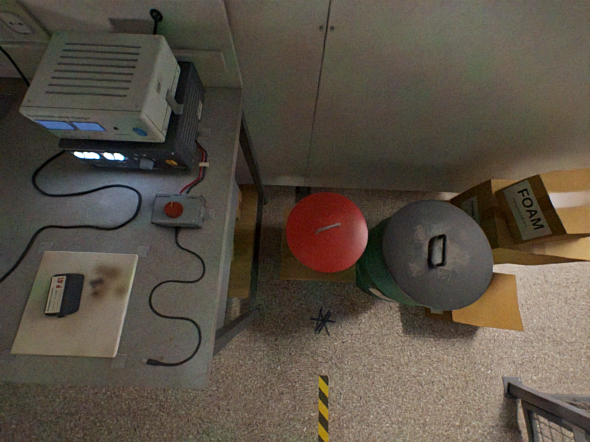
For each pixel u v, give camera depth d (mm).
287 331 1308
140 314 493
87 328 476
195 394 1215
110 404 1195
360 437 1178
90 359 468
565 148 935
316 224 841
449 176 1199
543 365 1287
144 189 572
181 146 515
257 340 1292
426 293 790
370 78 656
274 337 1298
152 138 462
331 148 995
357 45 568
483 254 832
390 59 599
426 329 1326
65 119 415
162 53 455
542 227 800
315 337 1302
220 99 652
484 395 1241
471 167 1104
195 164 594
